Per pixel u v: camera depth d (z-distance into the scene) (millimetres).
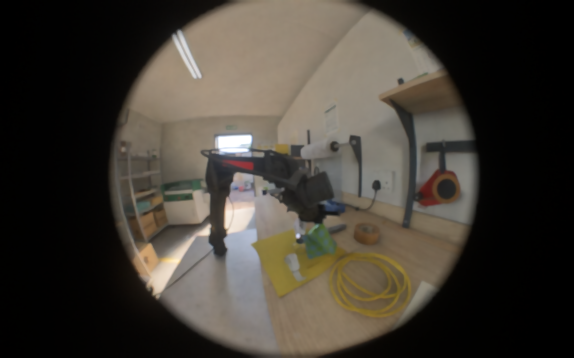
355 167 774
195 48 621
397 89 232
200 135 2331
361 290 196
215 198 331
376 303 147
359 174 675
